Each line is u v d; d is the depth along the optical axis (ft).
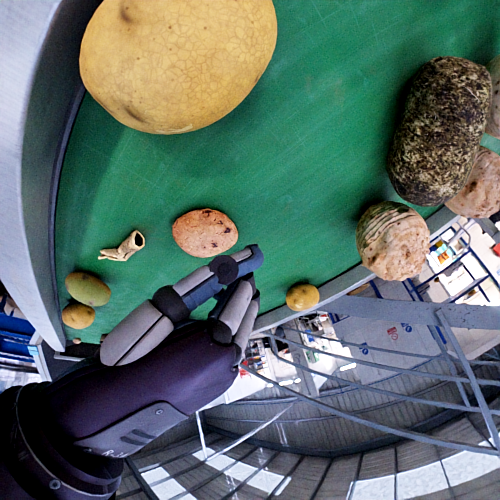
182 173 0.461
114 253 0.574
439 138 0.283
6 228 0.209
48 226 0.417
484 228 0.812
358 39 0.230
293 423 18.243
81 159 0.312
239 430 22.154
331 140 0.478
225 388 0.223
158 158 0.401
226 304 0.246
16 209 0.198
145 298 1.004
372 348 5.213
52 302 0.675
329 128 0.442
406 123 0.352
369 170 0.608
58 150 0.273
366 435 12.224
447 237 13.280
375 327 10.229
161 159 0.406
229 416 24.664
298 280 1.346
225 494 8.476
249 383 19.179
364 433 12.497
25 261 0.304
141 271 0.770
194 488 9.144
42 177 0.246
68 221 0.427
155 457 14.219
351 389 16.365
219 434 23.700
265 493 8.736
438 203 0.417
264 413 21.456
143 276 0.807
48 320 0.657
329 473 10.109
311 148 0.492
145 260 0.715
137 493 6.811
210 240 0.652
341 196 0.701
